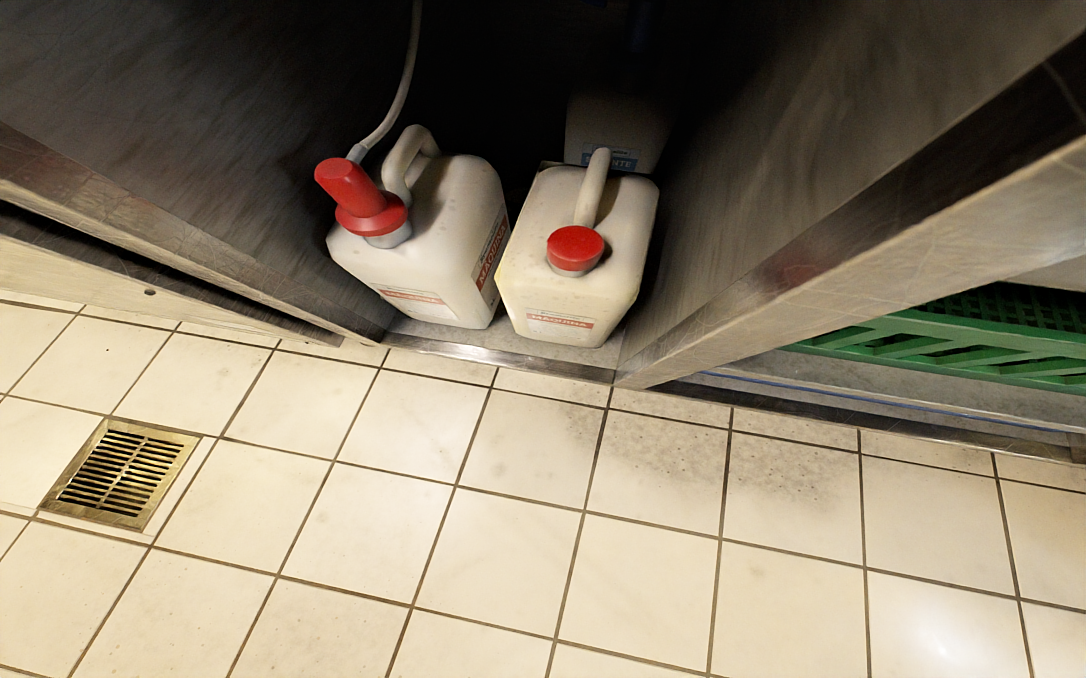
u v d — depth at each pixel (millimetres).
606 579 548
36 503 595
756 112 220
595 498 592
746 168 210
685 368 294
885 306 126
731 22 384
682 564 555
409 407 653
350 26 316
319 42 291
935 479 599
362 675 506
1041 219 76
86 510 591
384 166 290
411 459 618
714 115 336
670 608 533
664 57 403
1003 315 290
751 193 191
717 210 242
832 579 546
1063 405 273
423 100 453
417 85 432
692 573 550
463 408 651
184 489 603
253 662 512
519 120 694
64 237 229
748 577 548
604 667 507
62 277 316
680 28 533
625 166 470
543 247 304
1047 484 595
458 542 568
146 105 199
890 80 108
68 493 606
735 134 251
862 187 107
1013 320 291
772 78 209
